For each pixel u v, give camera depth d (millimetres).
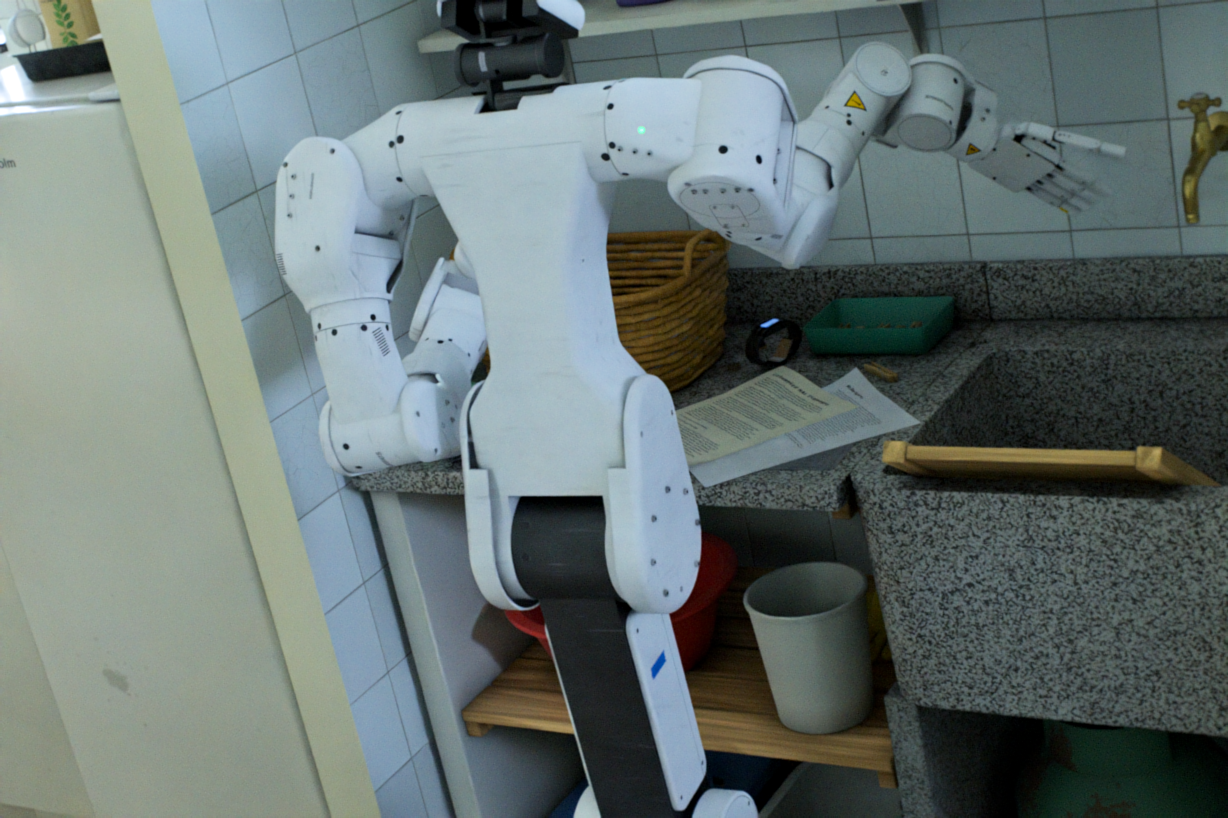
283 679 3094
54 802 3672
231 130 2702
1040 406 2795
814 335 2900
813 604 2853
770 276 3060
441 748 3095
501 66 2099
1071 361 2745
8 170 2924
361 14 2925
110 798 3457
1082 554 2349
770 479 2546
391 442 2228
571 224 2088
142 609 3195
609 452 2149
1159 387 2694
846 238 3005
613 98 2037
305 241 2189
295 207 2194
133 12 2591
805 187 2349
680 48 3010
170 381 2938
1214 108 2644
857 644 2733
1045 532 2361
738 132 2014
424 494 2971
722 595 3232
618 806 2369
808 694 2746
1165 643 2348
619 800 2364
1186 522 2262
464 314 2471
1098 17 2671
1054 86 2741
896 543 2475
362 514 2960
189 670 3199
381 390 2217
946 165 2871
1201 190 2698
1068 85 2730
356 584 2952
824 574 2833
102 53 3012
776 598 2841
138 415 3005
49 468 3164
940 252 2934
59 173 2873
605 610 2229
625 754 2323
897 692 2622
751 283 3083
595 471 2164
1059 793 2718
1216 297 2717
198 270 2728
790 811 3142
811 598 2851
